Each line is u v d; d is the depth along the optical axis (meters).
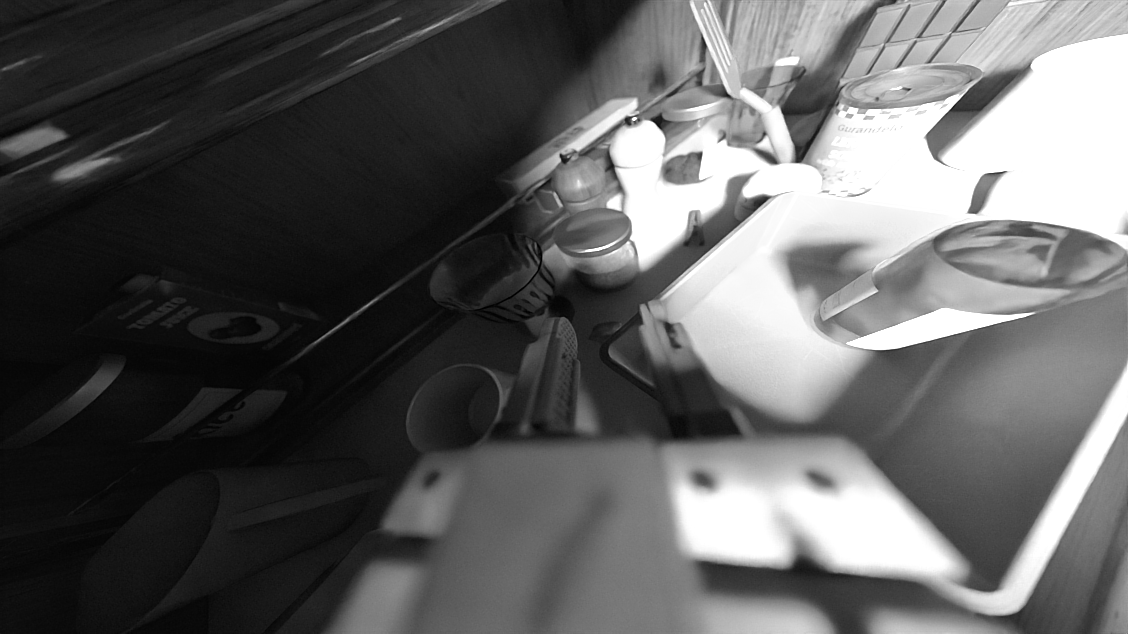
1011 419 0.117
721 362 0.213
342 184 0.384
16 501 0.210
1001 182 0.224
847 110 0.216
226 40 0.118
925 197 0.251
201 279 0.311
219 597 0.221
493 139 0.487
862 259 0.211
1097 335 0.117
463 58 0.390
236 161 0.309
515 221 0.415
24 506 0.210
